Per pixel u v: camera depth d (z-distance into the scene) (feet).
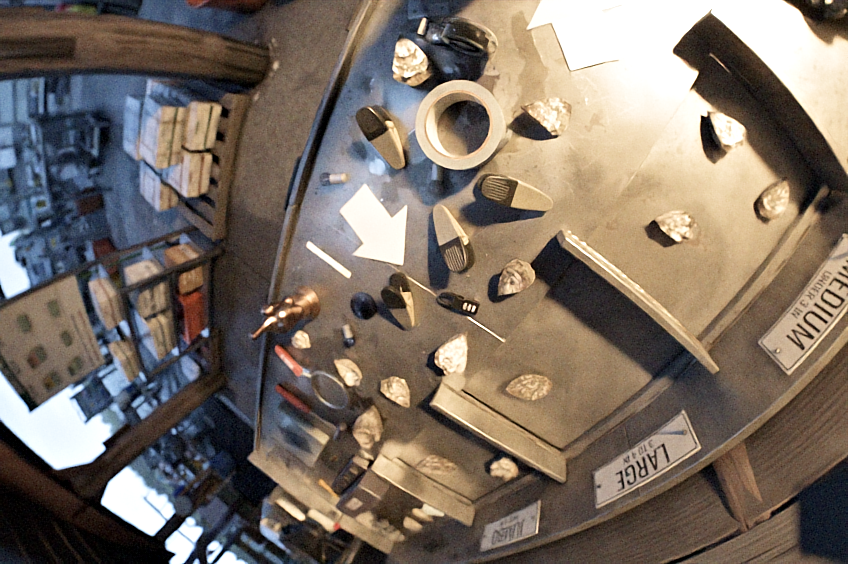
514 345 1.591
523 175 1.182
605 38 0.814
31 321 2.806
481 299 1.489
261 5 3.559
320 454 2.766
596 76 0.904
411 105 1.200
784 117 0.601
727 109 0.764
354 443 2.462
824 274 0.595
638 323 1.301
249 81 4.083
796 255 0.773
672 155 0.953
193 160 4.477
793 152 0.676
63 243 7.076
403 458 2.398
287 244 1.742
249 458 3.372
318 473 3.081
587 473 1.488
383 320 1.752
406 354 1.802
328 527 4.963
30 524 1.786
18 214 10.402
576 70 0.921
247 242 5.989
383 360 1.889
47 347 3.295
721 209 0.945
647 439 1.224
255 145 4.895
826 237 0.614
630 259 1.202
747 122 0.742
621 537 1.092
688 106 0.838
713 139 0.846
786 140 0.675
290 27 3.691
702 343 1.156
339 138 1.372
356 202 1.486
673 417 1.151
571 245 1.069
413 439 2.229
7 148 3.562
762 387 0.745
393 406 2.052
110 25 1.534
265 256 5.953
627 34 0.777
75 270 3.561
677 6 0.632
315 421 2.534
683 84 0.777
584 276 1.314
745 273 0.989
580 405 1.605
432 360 1.755
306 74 4.012
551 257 1.285
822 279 0.601
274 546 13.075
